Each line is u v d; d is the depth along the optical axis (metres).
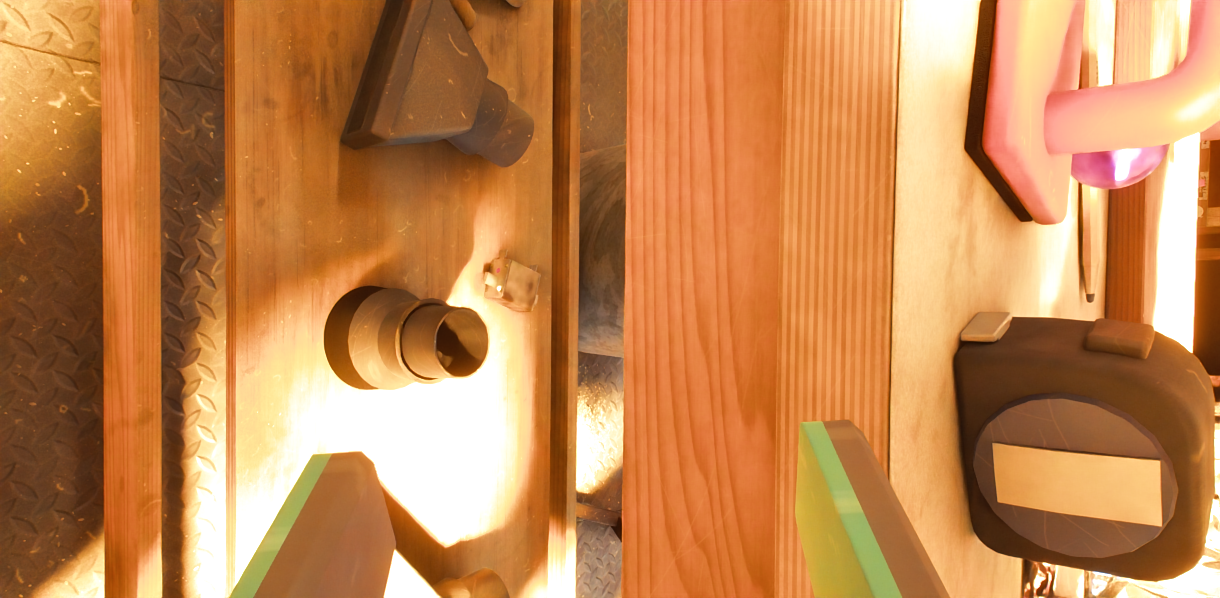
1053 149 0.302
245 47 0.714
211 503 0.956
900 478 0.249
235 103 0.709
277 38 0.736
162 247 0.907
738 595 0.318
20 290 0.809
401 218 0.840
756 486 0.312
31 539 0.823
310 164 0.763
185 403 0.930
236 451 0.718
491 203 0.933
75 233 0.843
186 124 0.923
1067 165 0.330
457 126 0.806
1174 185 0.572
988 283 0.312
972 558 0.305
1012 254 0.336
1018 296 0.345
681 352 0.331
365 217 0.808
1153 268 0.505
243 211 0.716
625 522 0.350
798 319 0.261
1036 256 0.365
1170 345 0.269
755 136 0.310
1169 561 0.263
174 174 0.915
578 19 1.063
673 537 0.335
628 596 0.350
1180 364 0.262
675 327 0.333
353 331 0.757
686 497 0.331
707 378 0.324
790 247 0.262
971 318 0.298
